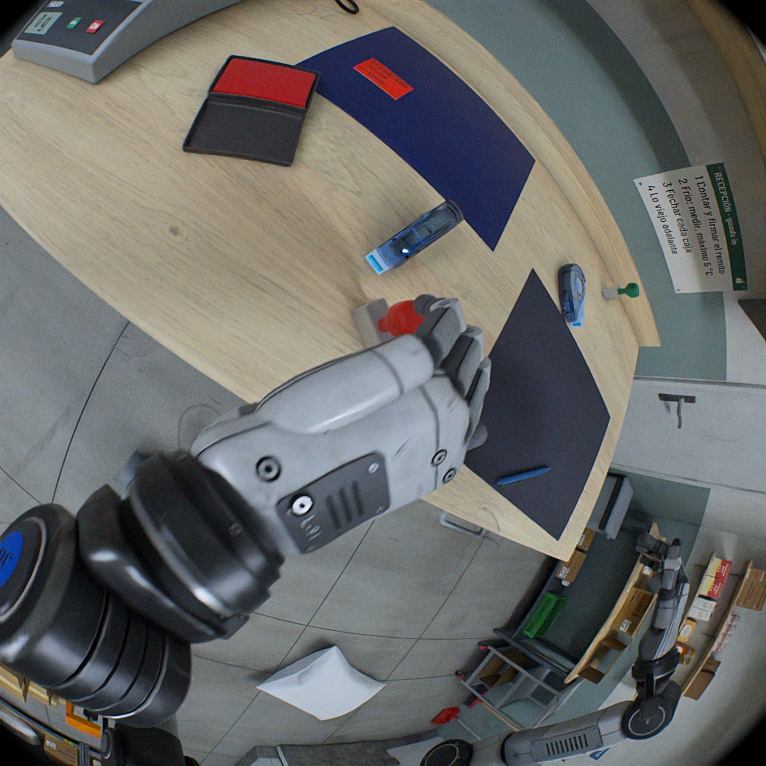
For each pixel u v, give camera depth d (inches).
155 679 2.05
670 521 68.47
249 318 10.02
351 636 53.67
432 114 12.96
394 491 4.72
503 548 73.68
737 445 25.51
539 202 17.36
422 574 61.00
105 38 3.15
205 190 8.80
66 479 29.87
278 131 9.54
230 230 9.42
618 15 4.32
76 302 30.20
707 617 34.00
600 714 6.33
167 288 8.61
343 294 11.54
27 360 26.19
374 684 51.48
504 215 15.43
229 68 7.63
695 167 9.65
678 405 29.09
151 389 37.00
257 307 10.12
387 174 12.07
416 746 61.52
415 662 63.26
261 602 3.30
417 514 59.03
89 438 32.23
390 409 4.32
